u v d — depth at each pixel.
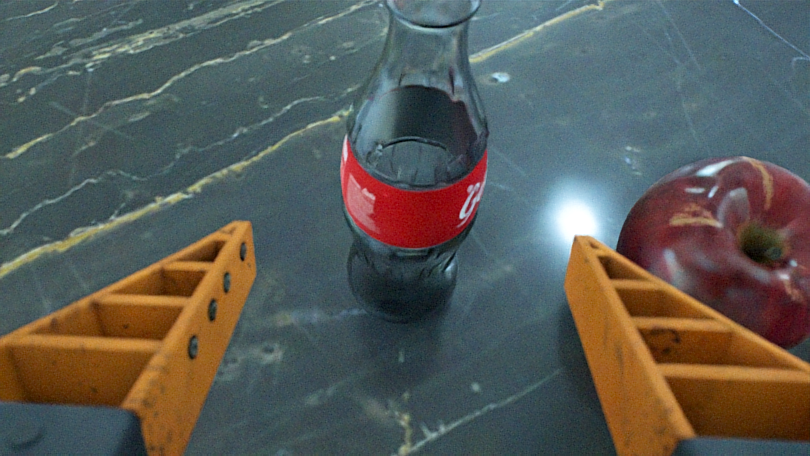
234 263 0.135
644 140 0.339
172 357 0.101
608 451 0.254
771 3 0.399
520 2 0.395
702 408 0.101
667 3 0.398
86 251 0.297
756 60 0.372
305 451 0.252
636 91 0.358
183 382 0.106
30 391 0.107
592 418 0.261
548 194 0.319
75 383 0.105
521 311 0.286
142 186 0.317
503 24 0.385
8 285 0.287
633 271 0.129
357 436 0.255
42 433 0.084
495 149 0.334
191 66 0.361
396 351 0.275
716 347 0.112
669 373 0.098
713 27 0.387
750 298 0.208
